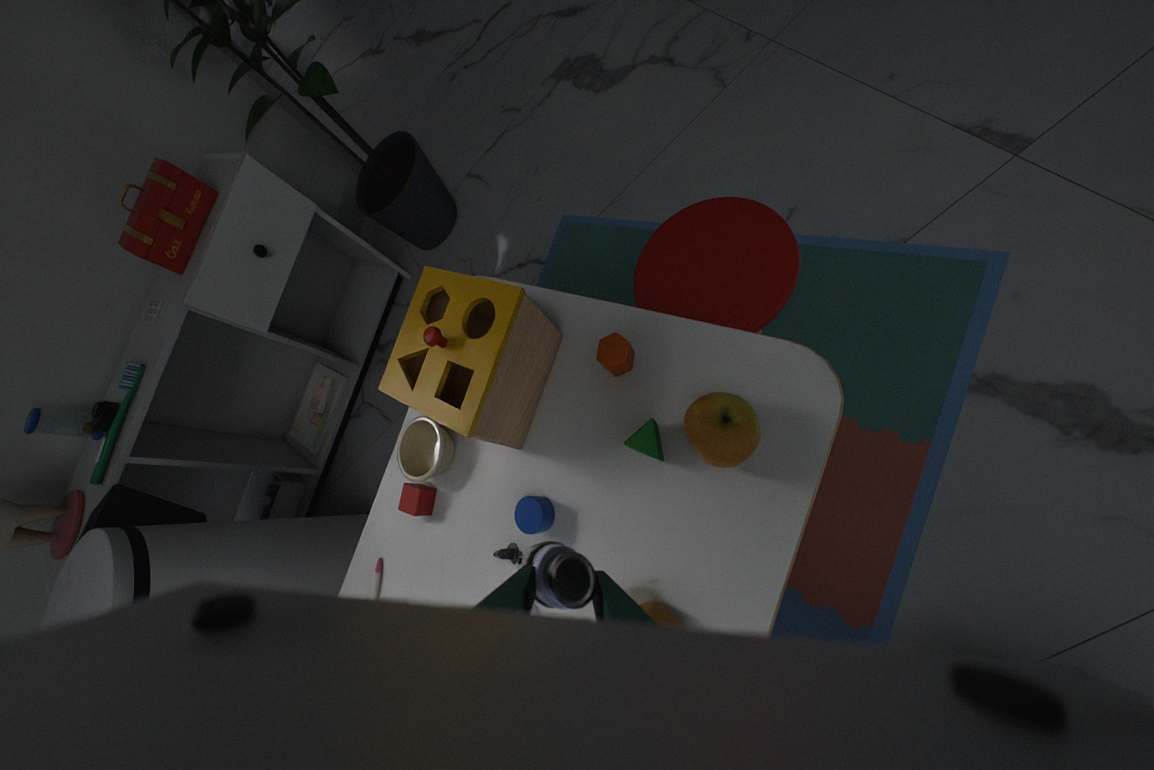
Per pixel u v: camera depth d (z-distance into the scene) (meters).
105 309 1.033
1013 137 0.705
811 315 0.796
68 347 0.997
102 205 0.977
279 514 1.334
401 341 0.471
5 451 0.959
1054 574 0.576
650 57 1.146
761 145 0.928
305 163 1.333
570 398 0.486
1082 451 0.588
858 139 0.828
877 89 0.831
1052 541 0.583
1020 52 0.726
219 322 1.237
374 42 2.059
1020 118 0.706
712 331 0.419
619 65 1.197
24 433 0.976
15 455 0.974
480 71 1.542
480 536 0.507
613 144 1.144
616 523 0.425
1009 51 0.735
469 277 0.437
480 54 1.567
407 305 1.452
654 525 0.406
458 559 0.516
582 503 0.449
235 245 0.972
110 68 0.927
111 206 0.990
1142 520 0.548
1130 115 0.639
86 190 0.949
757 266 0.603
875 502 0.686
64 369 1.002
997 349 0.656
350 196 1.496
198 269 0.927
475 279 0.431
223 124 1.126
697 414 0.349
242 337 1.303
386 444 1.345
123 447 0.916
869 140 0.818
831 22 0.909
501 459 0.517
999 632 0.589
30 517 0.893
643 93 1.130
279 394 1.461
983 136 0.726
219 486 1.376
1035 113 0.697
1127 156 0.631
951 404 0.667
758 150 0.929
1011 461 0.621
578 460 0.463
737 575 0.361
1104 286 0.613
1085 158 0.654
